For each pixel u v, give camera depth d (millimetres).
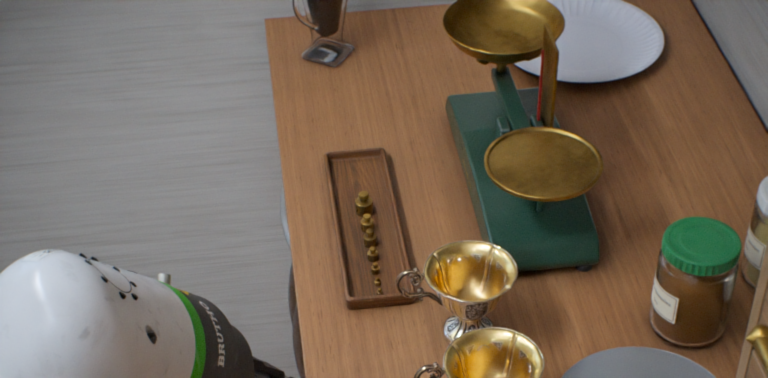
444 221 1518
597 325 1390
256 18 1870
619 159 1601
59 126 1948
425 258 1471
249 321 2265
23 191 2018
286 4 1862
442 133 1644
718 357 1353
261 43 1899
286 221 1695
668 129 1645
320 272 1456
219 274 2184
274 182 2071
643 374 1288
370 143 1631
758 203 1368
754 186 1559
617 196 1548
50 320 755
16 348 759
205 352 874
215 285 2199
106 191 2039
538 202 1430
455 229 1508
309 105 1692
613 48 1781
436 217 1524
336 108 1687
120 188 2038
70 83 1901
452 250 1355
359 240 1488
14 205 2033
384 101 1697
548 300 1419
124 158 2002
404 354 1362
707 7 1849
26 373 760
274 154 2034
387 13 1855
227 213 2100
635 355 1278
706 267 1282
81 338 760
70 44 1858
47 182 2012
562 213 1455
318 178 1580
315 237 1500
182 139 1992
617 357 1278
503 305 1414
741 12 1724
